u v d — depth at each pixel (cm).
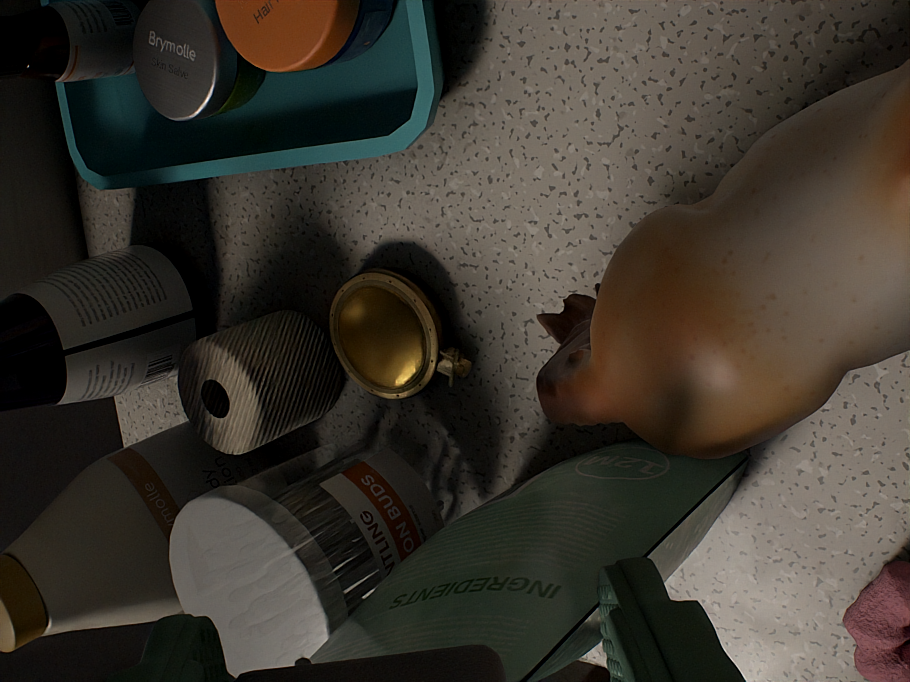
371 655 26.9
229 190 43.5
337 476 37.9
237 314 45.4
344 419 43.4
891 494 30.6
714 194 19.6
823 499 32.0
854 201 17.1
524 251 35.9
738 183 18.9
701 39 30.1
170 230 46.5
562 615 24.8
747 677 35.5
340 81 37.9
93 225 49.8
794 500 32.6
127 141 45.8
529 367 37.2
